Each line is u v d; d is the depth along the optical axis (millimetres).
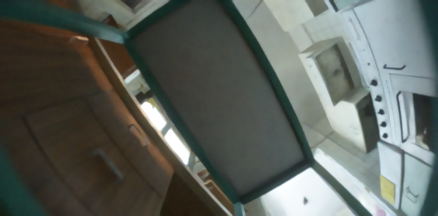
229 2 626
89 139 423
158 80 726
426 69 335
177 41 693
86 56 602
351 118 1464
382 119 733
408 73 438
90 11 1139
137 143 639
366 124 1387
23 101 258
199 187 828
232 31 687
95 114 503
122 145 549
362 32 587
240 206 786
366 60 662
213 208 861
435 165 97
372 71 658
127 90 724
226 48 702
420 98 517
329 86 1441
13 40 260
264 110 760
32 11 190
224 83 733
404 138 588
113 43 1102
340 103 1544
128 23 1815
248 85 736
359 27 587
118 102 673
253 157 808
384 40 487
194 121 766
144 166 592
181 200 828
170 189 813
